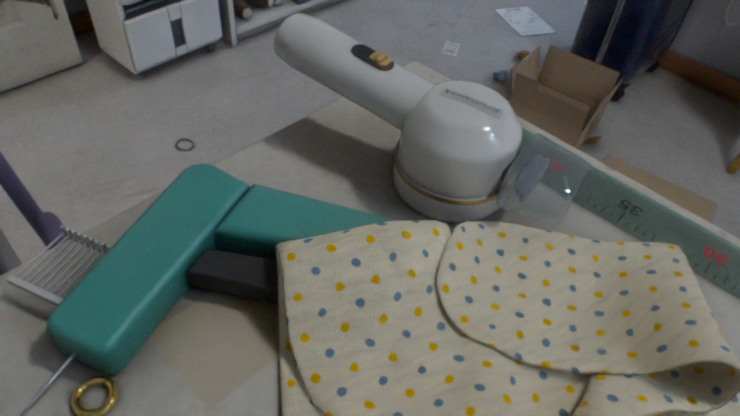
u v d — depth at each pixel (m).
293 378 0.232
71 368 0.231
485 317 0.254
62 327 0.220
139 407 0.221
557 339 0.249
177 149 1.458
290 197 0.281
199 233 0.259
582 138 1.529
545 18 2.125
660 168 1.528
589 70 1.570
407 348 0.241
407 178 0.301
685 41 1.830
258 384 0.232
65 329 0.219
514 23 2.075
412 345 0.243
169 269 0.244
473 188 0.287
